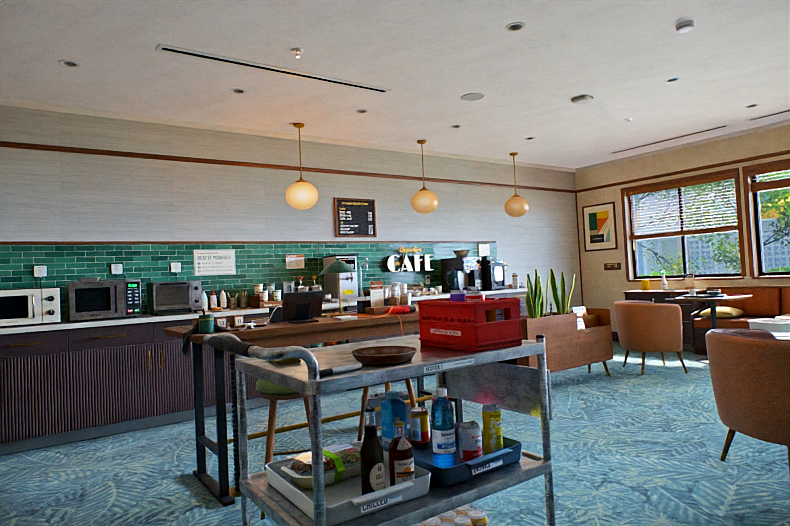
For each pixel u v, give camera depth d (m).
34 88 4.135
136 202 4.876
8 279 4.293
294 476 1.415
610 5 3.267
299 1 3.042
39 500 2.942
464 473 1.449
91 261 4.635
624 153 7.598
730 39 3.856
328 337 3.153
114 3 2.967
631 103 5.266
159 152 5.014
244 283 5.402
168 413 4.379
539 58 4.032
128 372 4.227
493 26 3.470
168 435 4.112
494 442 1.581
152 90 4.297
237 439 2.927
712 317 6.040
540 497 2.664
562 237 8.373
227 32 3.373
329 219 6.013
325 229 5.977
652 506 2.504
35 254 4.406
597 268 8.333
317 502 1.129
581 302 8.558
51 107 4.508
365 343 1.786
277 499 1.391
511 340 1.563
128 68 3.848
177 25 3.251
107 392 4.136
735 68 4.445
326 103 4.821
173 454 3.638
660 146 7.259
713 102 5.366
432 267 6.820
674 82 4.715
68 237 4.555
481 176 7.426
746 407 2.694
